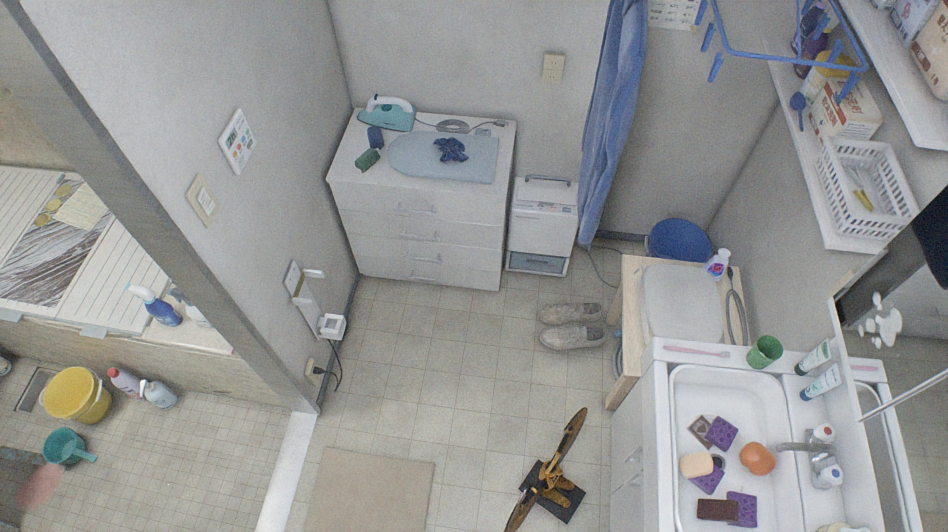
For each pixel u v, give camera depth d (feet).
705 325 5.603
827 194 3.837
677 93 6.112
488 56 6.091
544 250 7.652
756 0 5.034
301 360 6.220
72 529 6.032
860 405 3.269
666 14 5.324
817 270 4.821
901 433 2.844
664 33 5.510
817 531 3.688
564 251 7.601
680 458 4.477
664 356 4.609
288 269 5.577
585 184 5.034
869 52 3.302
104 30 2.743
